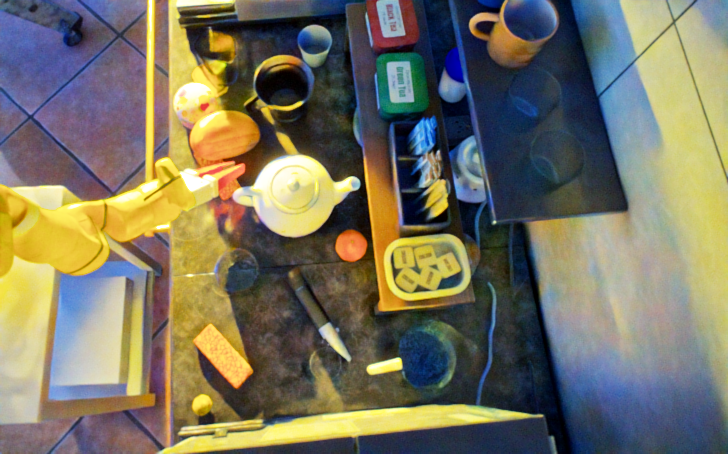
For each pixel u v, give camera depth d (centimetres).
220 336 123.7
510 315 127.2
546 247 123.0
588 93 98.2
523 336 125.8
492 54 99.1
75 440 202.7
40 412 117.6
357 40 130.6
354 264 130.5
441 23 151.8
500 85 98.5
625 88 89.9
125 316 195.7
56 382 185.9
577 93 98.2
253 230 132.9
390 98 119.3
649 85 83.9
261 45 149.0
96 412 148.5
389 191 118.8
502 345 125.1
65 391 194.2
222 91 144.5
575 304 111.9
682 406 82.1
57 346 189.5
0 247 67.0
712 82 71.5
